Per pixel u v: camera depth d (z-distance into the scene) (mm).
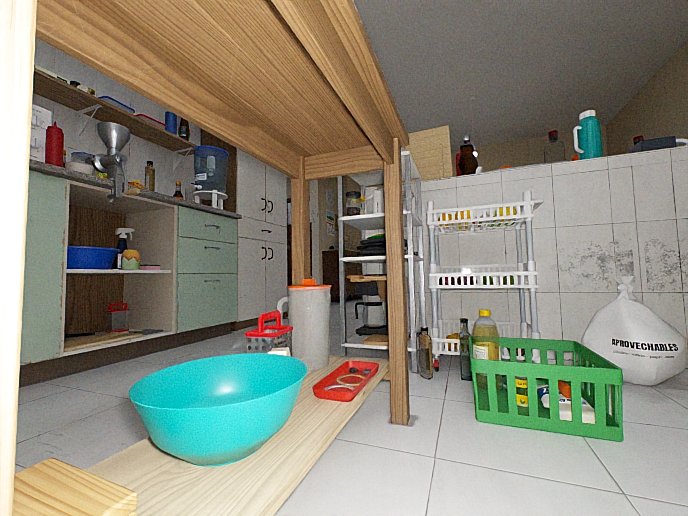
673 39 2743
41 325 1193
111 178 1415
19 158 118
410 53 2848
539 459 647
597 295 1339
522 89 3444
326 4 432
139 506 323
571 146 4488
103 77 1864
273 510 332
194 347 1783
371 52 539
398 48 2782
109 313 1769
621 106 3845
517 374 779
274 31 478
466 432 763
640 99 3494
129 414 907
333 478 600
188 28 468
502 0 2314
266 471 377
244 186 2437
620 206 1325
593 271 1348
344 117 740
